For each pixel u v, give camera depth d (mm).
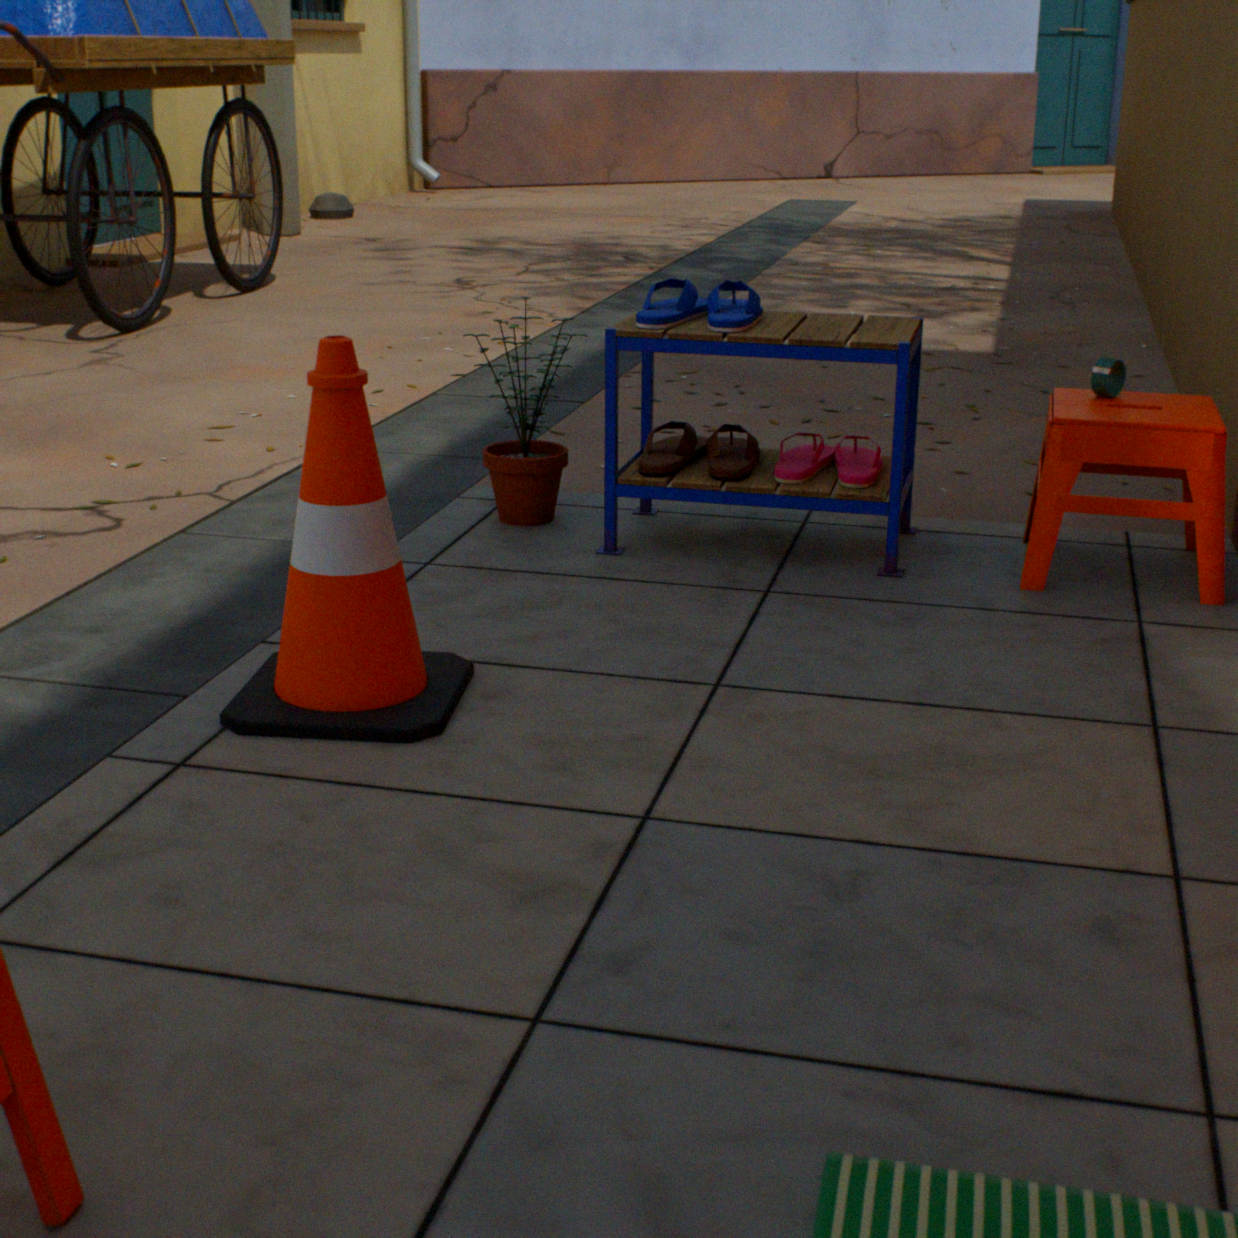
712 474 2945
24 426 3963
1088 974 1641
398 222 8678
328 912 1746
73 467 3580
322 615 2201
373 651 2218
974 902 1779
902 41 12038
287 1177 1334
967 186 11415
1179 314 4643
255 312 5693
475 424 4030
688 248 7639
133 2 5125
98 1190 1316
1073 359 4956
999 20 12348
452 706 2267
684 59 11333
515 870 1840
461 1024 1548
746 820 1965
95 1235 1265
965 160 12435
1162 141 5908
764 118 11597
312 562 2196
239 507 3288
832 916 1748
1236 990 1613
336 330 5341
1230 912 1761
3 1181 1324
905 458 3106
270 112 7812
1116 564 2964
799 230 8466
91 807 1981
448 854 1875
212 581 2830
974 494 3425
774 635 2587
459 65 10662
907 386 2785
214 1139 1380
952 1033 1540
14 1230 1269
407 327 5408
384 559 2217
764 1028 1546
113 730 2207
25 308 5753
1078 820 1971
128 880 1809
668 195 10437
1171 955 1676
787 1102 1437
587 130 11048
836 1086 1460
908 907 1767
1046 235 8364
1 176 5866
